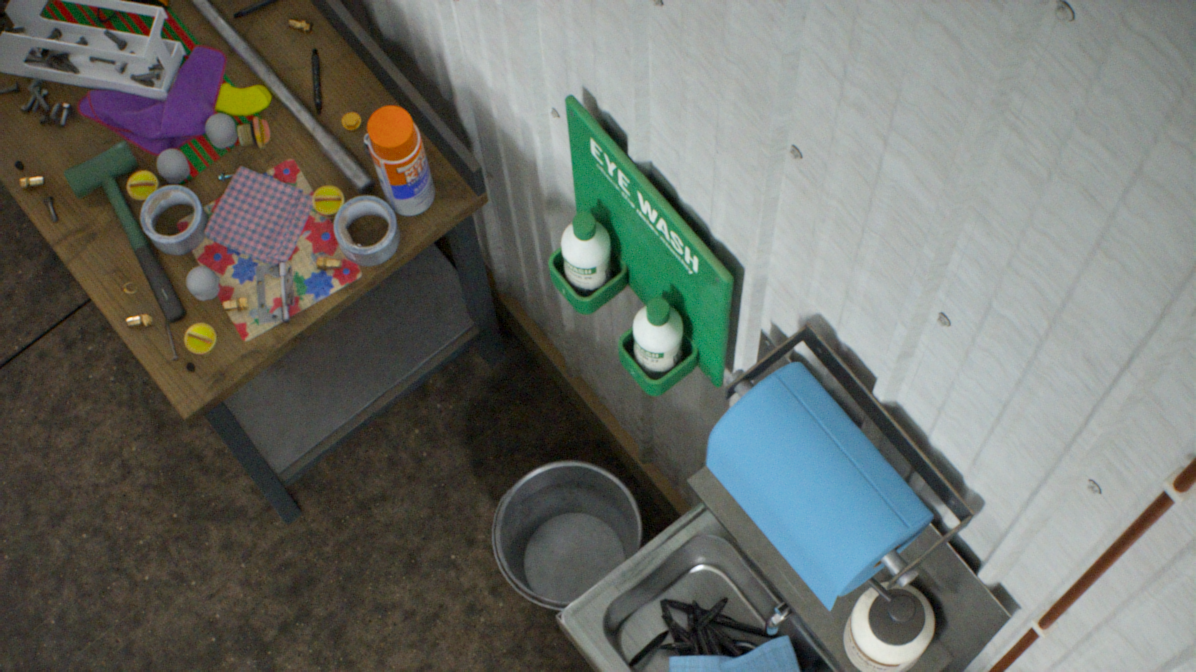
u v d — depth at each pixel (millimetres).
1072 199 1514
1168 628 1966
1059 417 1842
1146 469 1745
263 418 3725
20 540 3928
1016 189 1589
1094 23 1307
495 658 3845
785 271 2266
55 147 3186
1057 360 1755
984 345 1875
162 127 3154
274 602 3884
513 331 3988
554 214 3029
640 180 2410
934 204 1757
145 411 3983
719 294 2436
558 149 2782
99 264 3136
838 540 2167
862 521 2156
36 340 4033
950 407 2078
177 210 3153
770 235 2206
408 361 3742
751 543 2738
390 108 2915
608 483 3692
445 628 3862
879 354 2176
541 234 3258
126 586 3900
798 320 2337
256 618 3877
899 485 2187
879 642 2555
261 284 3118
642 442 3626
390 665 3848
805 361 2442
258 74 3178
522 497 3711
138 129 3170
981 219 1690
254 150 3174
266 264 3126
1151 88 1300
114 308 3118
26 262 4066
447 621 3865
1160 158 1345
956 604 2505
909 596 2545
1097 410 1704
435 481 3931
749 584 3030
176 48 3171
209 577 3899
